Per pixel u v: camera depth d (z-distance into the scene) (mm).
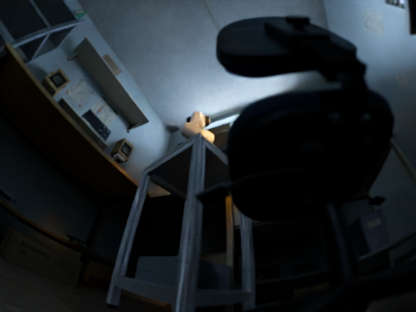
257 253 1204
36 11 716
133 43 2116
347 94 171
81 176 1197
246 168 339
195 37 1996
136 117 2135
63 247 1014
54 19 1059
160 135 2877
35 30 825
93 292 687
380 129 209
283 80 2225
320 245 962
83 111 1566
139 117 2130
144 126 2516
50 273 561
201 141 701
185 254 404
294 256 1027
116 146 1813
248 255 587
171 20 1857
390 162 897
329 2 1150
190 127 1115
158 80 2517
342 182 285
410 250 371
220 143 2292
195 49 2117
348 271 162
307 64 280
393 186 776
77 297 448
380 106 184
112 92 1895
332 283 176
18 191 841
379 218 550
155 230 1791
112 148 1828
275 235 894
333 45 206
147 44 2119
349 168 252
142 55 2243
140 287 424
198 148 661
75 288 605
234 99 2598
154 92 2677
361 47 1046
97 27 1936
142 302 818
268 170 334
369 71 1083
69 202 1202
